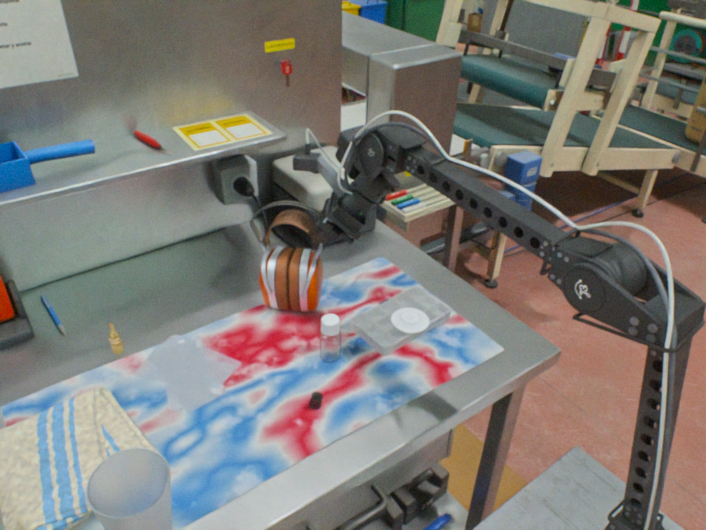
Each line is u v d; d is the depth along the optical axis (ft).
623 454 6.298
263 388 3.203
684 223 10.365
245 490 2.691
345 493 2.811
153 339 3.505
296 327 3.620
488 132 7.882
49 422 2.845
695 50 16.481
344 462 2.834
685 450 6.362
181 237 4.353
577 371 7.300
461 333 3.617
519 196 7.374
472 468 6.089
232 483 2.719
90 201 3.823
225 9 3.741
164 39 3.610
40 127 3.439
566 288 2.301
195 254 4.248
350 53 5.605
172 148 3.616
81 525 2.534
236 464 2.804
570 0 7.684
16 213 3.589
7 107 3.291
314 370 3.324
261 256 4.249
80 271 4.014
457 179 2.736
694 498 5.884
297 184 4.200
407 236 6.373
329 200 3.431
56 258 3.871
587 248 2.279
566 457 3.634
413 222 6.319
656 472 2.209
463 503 5.757
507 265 9.155
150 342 3.483
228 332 3.566
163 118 3.843
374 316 3.716
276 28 4.005
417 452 3.194
